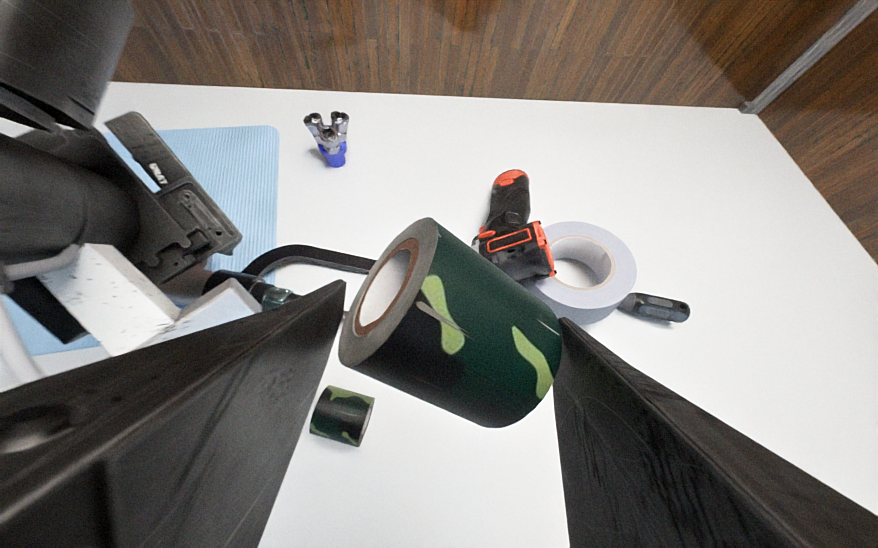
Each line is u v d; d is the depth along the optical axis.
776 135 0.650
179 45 0.505
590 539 0.068
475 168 0.533
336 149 0.460
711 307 0.450
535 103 0.630
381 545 0.297
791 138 0.625
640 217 0.516
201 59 0.526
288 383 0.069
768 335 0.438
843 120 0.552
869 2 0.506
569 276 0.452
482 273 0.082
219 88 0.565
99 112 0.512
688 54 0.576
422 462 0.331
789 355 0.427
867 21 0.522
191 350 0.050
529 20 0.509
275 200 0.461
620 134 0.610
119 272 0.150
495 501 0.321
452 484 0.324
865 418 0.396
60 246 0.130
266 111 0.549
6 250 0.108
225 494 0.053
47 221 0.117
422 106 0.594
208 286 0.335
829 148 0.571
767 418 0.385
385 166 0.516
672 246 0.495
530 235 0.344
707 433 0.052
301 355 0.073
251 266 0.382
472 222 0.480
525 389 0.085
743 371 0.410
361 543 0.296
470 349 0.076
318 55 0.533
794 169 0.610
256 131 0.521
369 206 0.476
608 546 0.062
